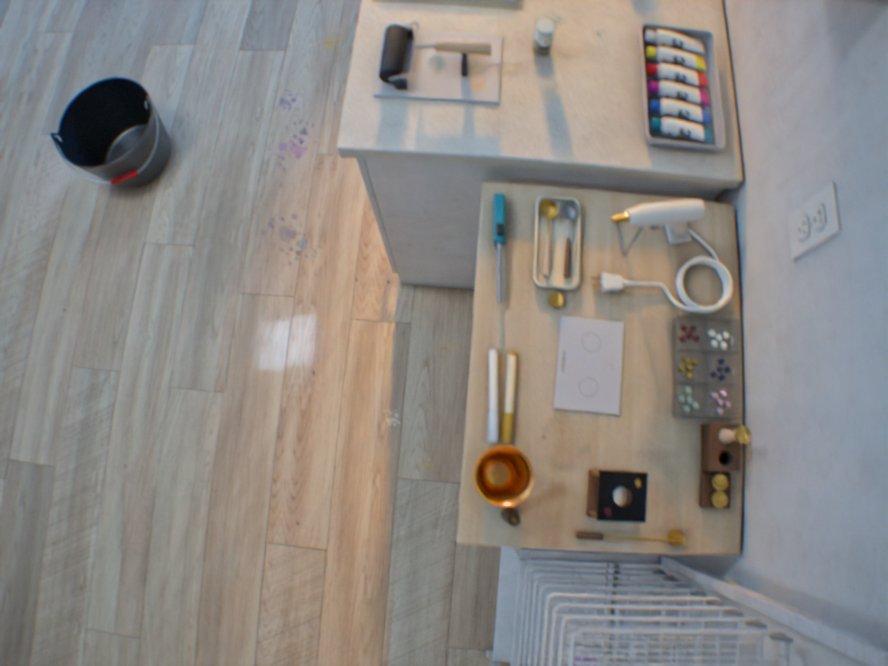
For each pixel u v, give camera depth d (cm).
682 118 93.0
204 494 160.2
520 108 95.6
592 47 98.3
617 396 88.5
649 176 94.7
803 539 68.4
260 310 172.0
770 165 84.6
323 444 162.9
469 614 151.8
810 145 73.3
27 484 161.4
